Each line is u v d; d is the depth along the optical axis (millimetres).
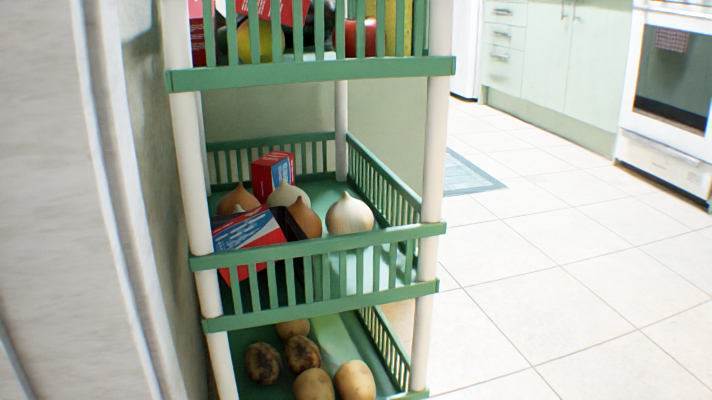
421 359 670
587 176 2048
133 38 442
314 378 781
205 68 440
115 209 280
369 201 854
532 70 2688
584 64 2275
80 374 281
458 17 3270
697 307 1139
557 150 2387
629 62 1958
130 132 316
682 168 1769
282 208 651
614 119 2136
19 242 239
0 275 242
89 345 275
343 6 457
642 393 885
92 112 245
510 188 1918
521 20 2710
